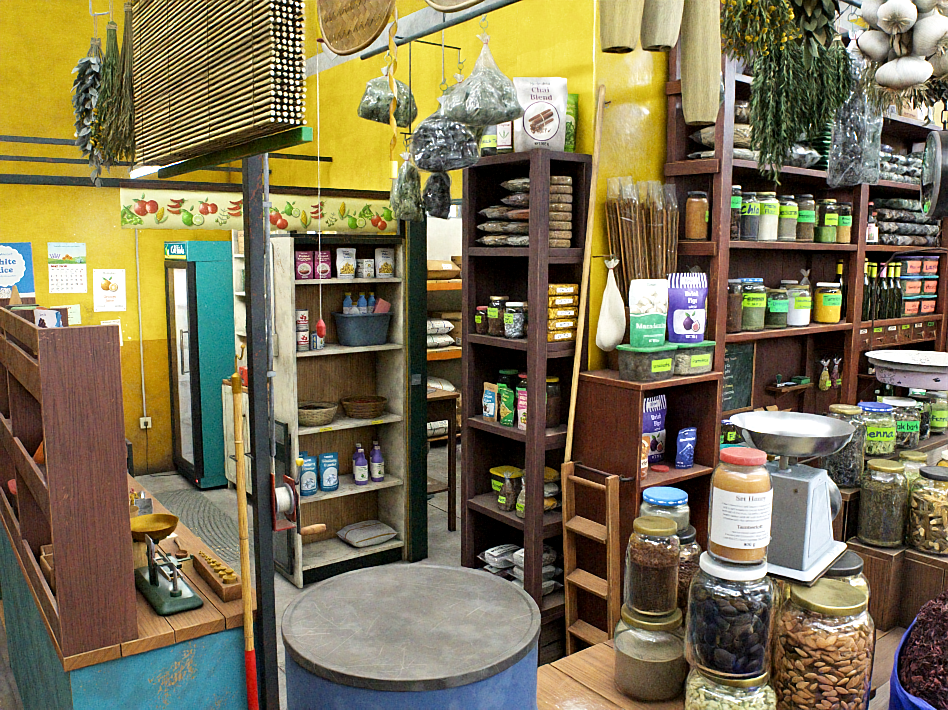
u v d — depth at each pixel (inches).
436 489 203.08
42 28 222.14
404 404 181.34
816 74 97.09
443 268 285.56
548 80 124.50
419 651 34.66
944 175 82.62
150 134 67.47
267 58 47.35
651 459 135.40
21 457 88.13
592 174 126.29
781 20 62.06
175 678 81.88
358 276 175.15
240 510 82.15
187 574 95.10
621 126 130.48
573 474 128.03
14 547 102.91
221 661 84.81
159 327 252.30
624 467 122.76
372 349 174.82
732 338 134.46
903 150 187.37
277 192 156.97
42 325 86.66
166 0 61.31
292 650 34.70
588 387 127.78
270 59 46.06
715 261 130.24
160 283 250.97
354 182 193.50
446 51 159.45
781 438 49.85
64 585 74.00
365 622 37.35
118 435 75.66
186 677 82.60
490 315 134.93
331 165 202.46
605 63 126.80
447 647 35.04
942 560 75.64
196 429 233.86
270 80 46.32
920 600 77.51
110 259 241.04
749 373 157.07
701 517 135.19
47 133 226.37
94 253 238.05
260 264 80.44
